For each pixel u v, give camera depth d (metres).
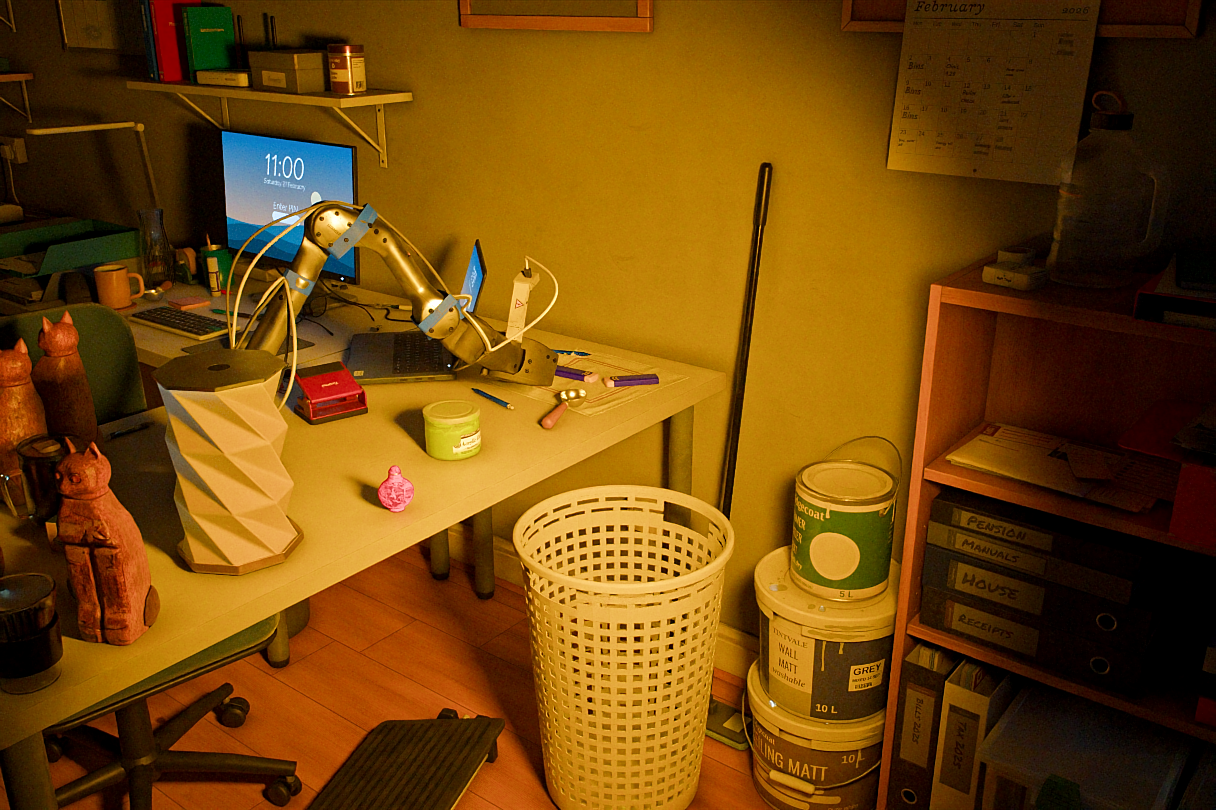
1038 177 1.786
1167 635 1.830
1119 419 1.828
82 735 2.173
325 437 1.965
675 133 2.237
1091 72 1.732
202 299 2.812
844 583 1.953
